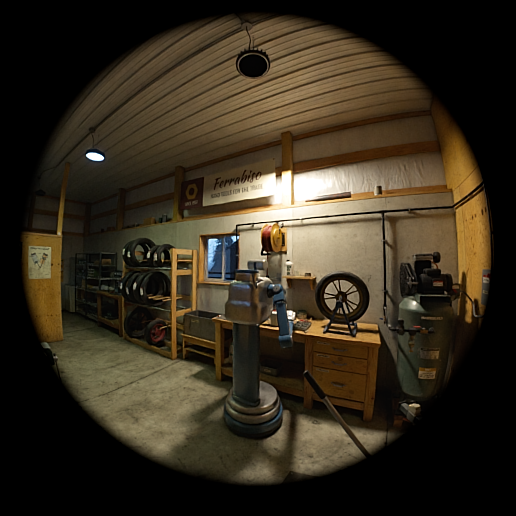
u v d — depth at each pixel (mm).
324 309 2337
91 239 6139
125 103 2348
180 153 3760
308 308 2804
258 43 1670
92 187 5203
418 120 2386
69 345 3346
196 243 3862
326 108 2567
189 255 3932
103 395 2111
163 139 3273
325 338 2043
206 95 2356
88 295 5669
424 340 1669
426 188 2328
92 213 6618
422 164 2372
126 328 3774
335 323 2474
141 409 1988
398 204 2351
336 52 1713
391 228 2379
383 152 2586
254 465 1378
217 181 3697
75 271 5684
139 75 1944
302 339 2227
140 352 3452
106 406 1918
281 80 2135
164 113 2634
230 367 2694
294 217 2974
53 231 5707
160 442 1551
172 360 3241
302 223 2913
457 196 1938
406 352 1798
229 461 1415
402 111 2444
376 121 2637
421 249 2210
